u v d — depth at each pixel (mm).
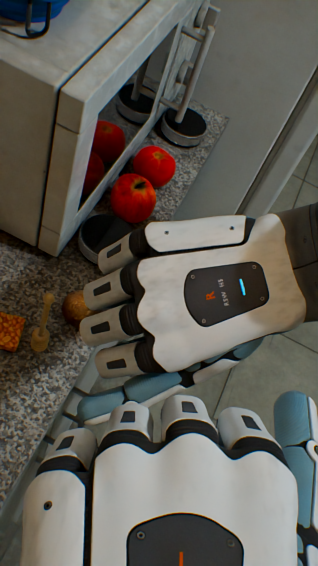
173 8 680
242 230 286
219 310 281
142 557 139
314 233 262
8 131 605
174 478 156
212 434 170
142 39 622
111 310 299
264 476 159
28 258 744
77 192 673
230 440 181
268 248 281
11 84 557
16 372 652
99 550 140
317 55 978
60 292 728
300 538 166
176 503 151
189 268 284
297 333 1909
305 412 210
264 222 285
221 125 1016
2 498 573
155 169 834
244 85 1070
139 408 211
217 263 283
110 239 762
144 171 838
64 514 147
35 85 547
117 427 177
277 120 1095
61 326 701
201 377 301
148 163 833
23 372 654
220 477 158
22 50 551
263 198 1244
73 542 142
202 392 1685
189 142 939
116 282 294
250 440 172
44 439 862
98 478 156
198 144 959
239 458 166
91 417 306
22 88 555
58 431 1118
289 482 161
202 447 163
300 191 2331
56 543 142
